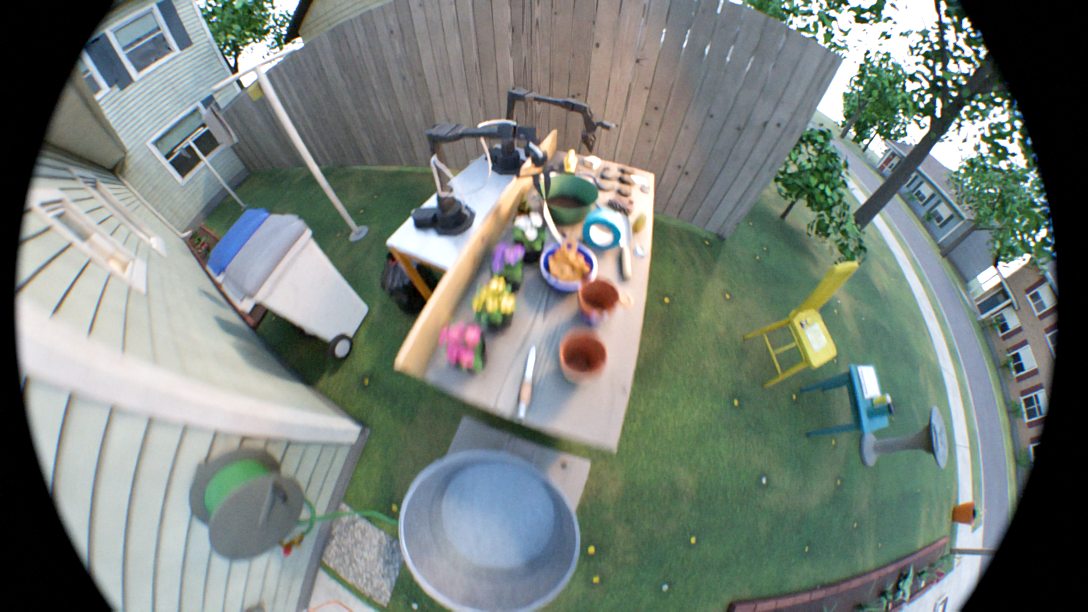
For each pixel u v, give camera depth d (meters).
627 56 1.085
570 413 0.562
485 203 1.106
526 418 0.557
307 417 0.812
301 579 0.585
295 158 2.827
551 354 0.636
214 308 1.092
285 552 0.485
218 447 0.371
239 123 2.162
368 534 0.904
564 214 0.790
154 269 0.553
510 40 1.178
